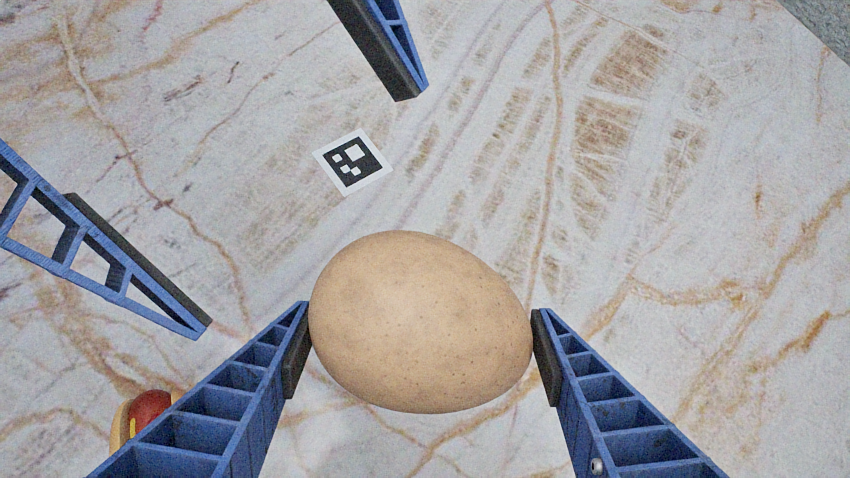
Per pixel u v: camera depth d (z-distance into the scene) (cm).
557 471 37.1
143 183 40.5
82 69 43.2
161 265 38.4
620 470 9.6
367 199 42.6
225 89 44.4
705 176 48.2
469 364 13.2
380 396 13.5
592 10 53.8
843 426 41.3
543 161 46.3
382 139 44.8
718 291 44.1
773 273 45.5
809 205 48.7
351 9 13.0
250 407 11.0
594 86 50.2
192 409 11.4
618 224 45.1
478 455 36.8
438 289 13.1
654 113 50.0
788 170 49.8
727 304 43.8
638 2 55.1
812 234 47.6
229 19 47.1
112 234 9.9
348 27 13.5
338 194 42.4
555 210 44.7
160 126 42.4
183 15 46.5
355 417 36.5
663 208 46.3
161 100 43.2
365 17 13.0
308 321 14.4
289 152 43.1
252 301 38.4
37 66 42.8
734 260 45.4
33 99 41.7
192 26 46.3
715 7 56.5
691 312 43.0
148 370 35.7
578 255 43.5
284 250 40.1
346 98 45.8
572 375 12.5
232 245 39.7
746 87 52.9
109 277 10.6
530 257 42.8
